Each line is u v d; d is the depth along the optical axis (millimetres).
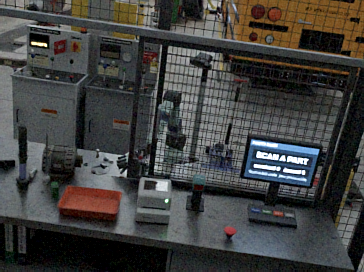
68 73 4308
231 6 9303
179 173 2570
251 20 6342
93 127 4193
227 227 2144
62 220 2094
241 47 2199
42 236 2636
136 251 2622
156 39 2224
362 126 2367
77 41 4238
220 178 2706
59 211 2128
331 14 6229
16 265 2380
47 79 4044
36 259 2444
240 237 2158
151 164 2513
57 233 2681
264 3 6239
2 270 2331
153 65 4226
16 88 4101
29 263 2407
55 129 4230
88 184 2433
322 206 2550
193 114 6523
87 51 4269
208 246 2057
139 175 2502
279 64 6548
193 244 2056
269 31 6383
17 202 2183
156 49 4212
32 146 2771
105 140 4236
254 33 6379
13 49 8640
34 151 2712
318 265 2046
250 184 2564
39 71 4242
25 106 4160
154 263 2543
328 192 2534
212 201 2439
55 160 2402
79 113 4283
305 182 2344
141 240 2064
